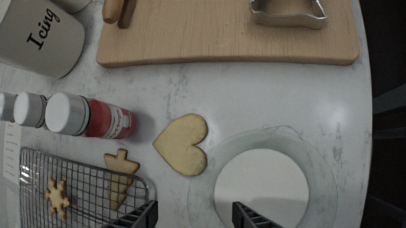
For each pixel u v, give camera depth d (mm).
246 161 192
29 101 178
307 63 213
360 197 178
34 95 189
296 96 213
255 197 185
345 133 193
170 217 236
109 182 259
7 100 203
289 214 173
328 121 200
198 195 230
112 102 280
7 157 356
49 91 328
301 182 175
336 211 184
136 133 262
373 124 913
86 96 296
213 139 233
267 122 219
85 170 281
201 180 231
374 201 652
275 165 184
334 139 196
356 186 182
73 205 281
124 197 251
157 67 266
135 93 270
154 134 255
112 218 258
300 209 171
